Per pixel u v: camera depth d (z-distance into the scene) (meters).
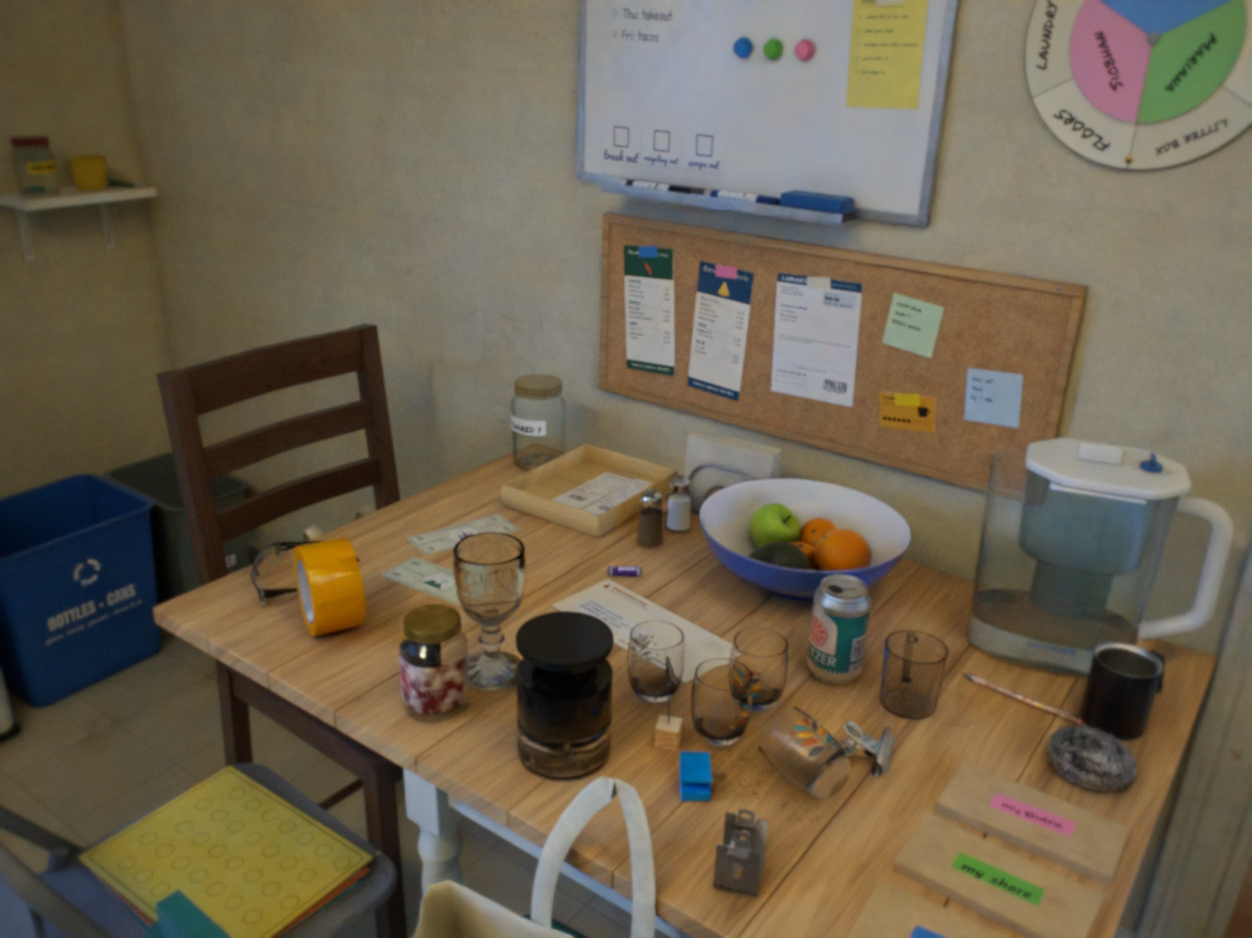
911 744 1.143
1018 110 1.341
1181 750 1.148
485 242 1.960
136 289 2.626
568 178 1.799
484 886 1.916
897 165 1.444
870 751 1.107
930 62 1.377
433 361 2.146
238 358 1.702
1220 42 1.184
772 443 1.717
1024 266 1.395
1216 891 1.486
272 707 1.723
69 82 2.373
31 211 2.377
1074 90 1.290
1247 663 1.366
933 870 0.957
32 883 0.923
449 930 1.083
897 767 1.106
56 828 2.019
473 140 1.901
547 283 1.900
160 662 2.540
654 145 1.665
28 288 2.414
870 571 1.319
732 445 1.595
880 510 1.496
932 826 1.010
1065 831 1.008
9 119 2.292
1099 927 0.916
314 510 2.568
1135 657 1.183
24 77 2.295
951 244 1.444
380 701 1.186
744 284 1.642
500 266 1.956
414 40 1.912
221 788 1.455
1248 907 1.923
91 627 2.394
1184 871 1.503
